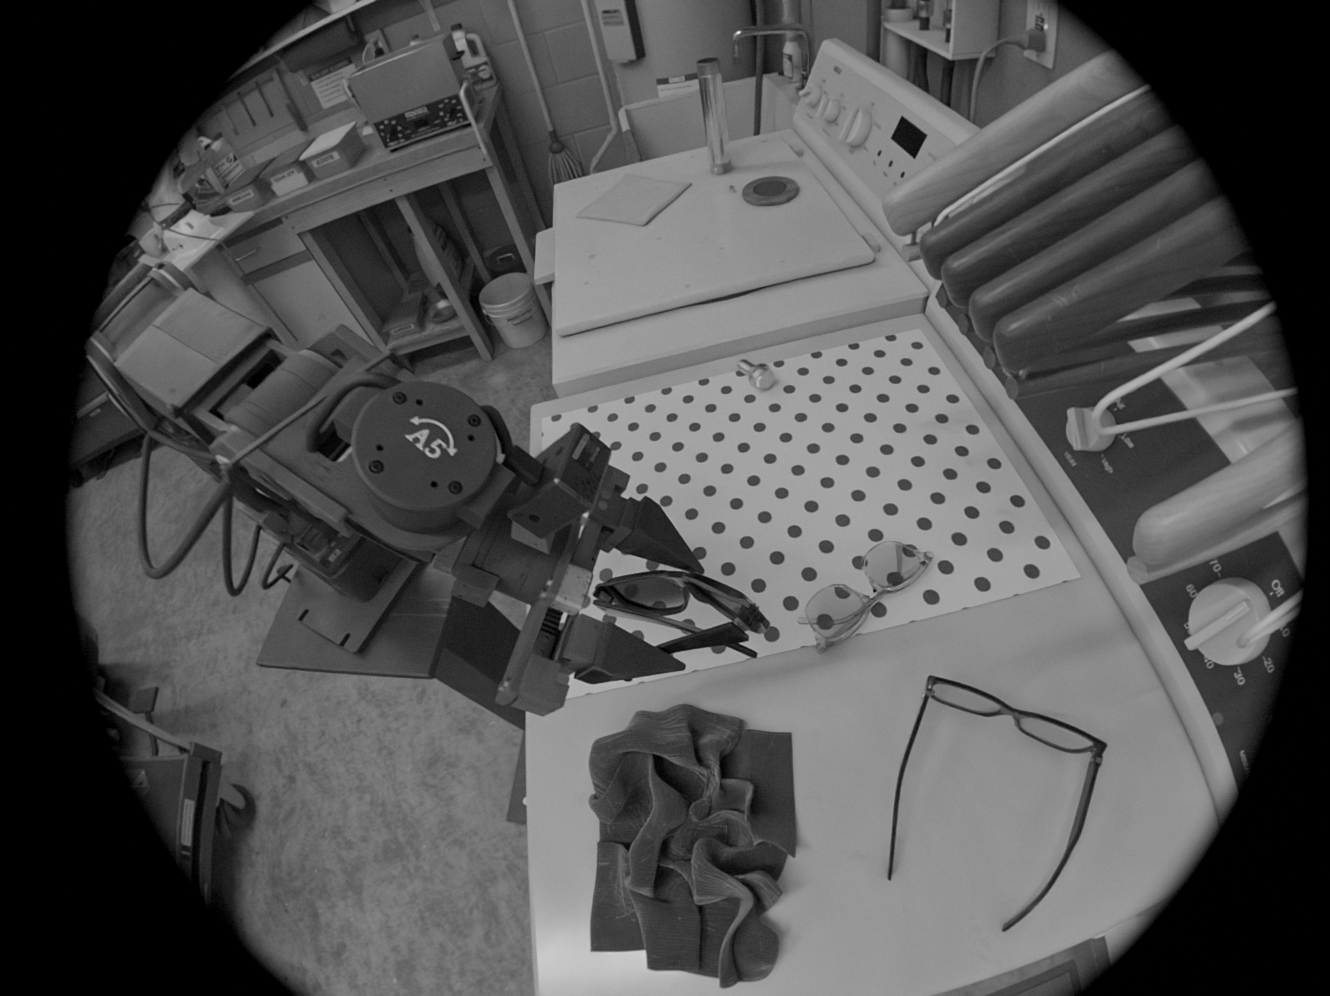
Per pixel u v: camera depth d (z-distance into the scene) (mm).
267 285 1884
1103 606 452
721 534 563
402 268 2481
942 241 254
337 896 1210
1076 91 239
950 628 469
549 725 479
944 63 780
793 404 652
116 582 2015
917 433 596
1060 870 325
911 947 341
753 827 373
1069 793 377
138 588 1963
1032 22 600
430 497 211
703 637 295
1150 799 359
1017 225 227
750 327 752
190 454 297
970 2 648
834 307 748
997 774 396
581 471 249
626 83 1720
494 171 1750
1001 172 257
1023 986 900
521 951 1101
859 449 597
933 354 662
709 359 770
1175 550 157
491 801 1306
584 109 2131
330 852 1277
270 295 1917
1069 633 446
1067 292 201
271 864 1270
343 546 548
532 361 2307
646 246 885
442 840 1265
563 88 2052
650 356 754
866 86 861
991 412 598
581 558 314
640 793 429
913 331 692
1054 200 220
